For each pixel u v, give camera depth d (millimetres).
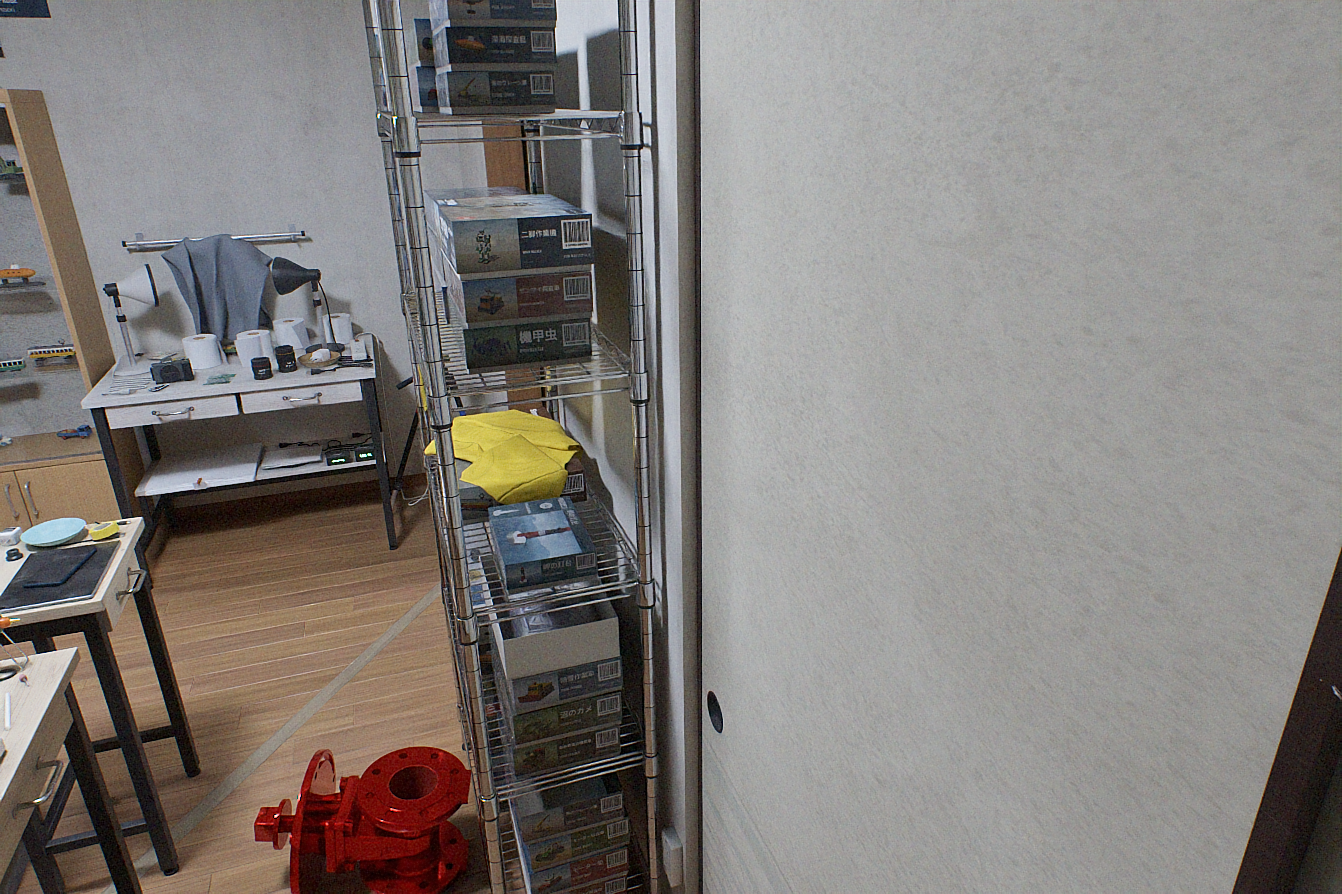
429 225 1716
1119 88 477
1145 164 468
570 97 1568
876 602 812
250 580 3103
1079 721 576
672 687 1464
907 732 791
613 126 1251
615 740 1530
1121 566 523
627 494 1575
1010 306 584
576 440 1960
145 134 3049
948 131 620
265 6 3032
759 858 1233
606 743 1526
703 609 1319
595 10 1339
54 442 3165
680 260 1138
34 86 2899
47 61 2887
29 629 1641
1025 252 563
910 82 654
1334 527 399
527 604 1357
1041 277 553
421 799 1805
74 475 3046
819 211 812
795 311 888
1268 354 418
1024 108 547
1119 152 483
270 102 3140
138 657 2681
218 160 3150
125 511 2928
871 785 874
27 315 3107
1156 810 524
